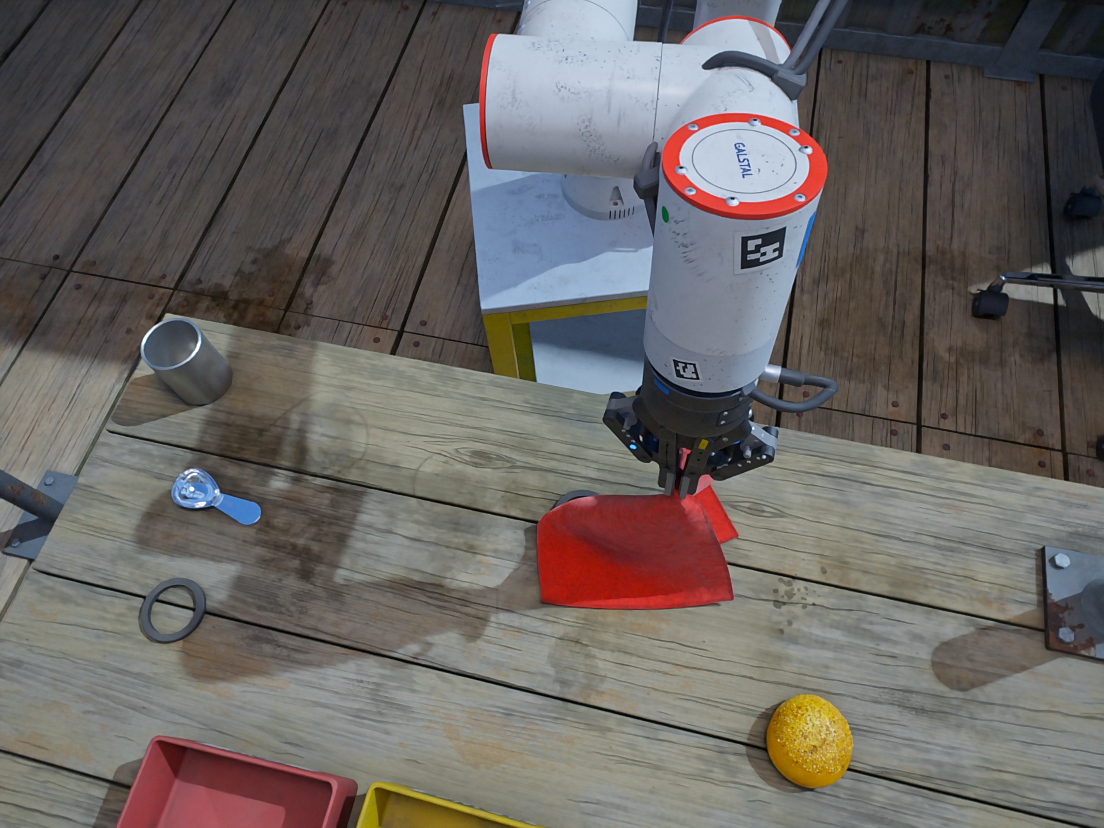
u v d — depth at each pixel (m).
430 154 2.229
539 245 1.170
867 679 0.725
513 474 0.831
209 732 0.729
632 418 0.570
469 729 0.720
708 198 0.363
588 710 0.723
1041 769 0.686
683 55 0.445
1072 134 2.162
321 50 2.445
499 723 0.721
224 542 0.811
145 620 0.772
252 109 2.339
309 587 0.786
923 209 2.097
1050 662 0.725
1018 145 2.151
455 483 0.830
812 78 2.300
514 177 1.232
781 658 0.737
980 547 0.776
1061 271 1.961
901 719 0.709
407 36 2.459
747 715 0.716
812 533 0.789
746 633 0.748
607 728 0.716
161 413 0.883
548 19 0.470
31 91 2.417
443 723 0.723
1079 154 2.129
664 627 0.754
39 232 2.162
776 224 0.363
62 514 0.833
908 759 0.694
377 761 0.712
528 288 1.136
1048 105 2.213
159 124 2.343
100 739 0.730
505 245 1.173
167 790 0.697
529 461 0.838
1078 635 0.727
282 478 0.841
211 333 0.929
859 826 0.672
